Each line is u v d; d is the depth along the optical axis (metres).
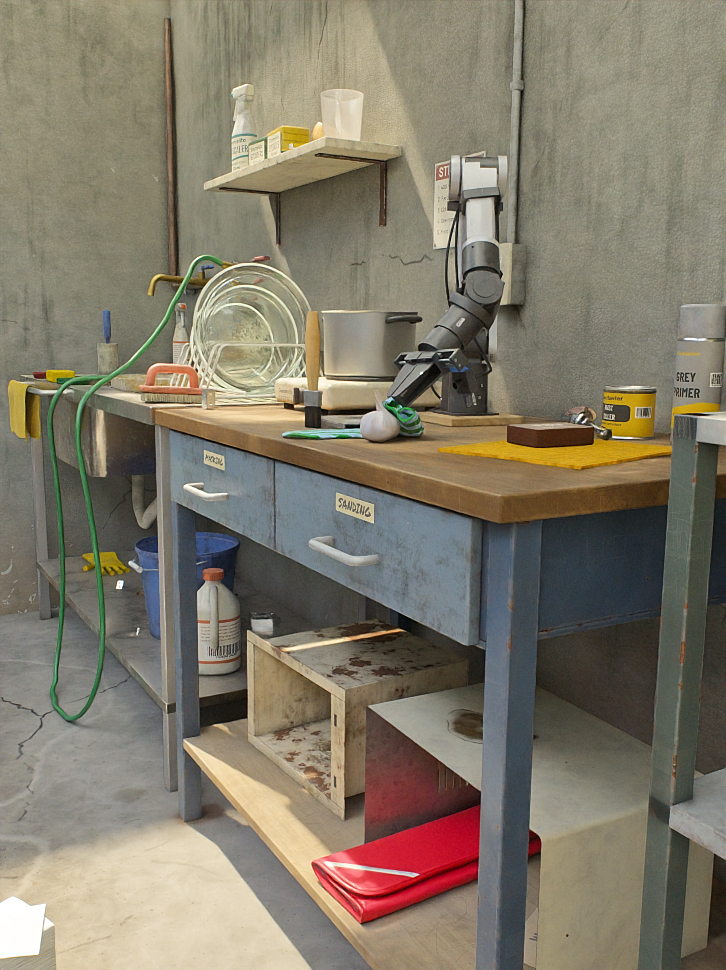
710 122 1.394
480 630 1.000
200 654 2.231
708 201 1.407
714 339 1.287
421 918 1.358
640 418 1.395
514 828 0.999
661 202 1.486
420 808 1.599
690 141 1.428
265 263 2.823
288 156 2.186
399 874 1.406
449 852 1.471
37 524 3.296
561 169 1.678
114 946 1.579
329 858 1.450
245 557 3.141
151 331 3.524
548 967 1.158
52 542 3.457
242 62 2.861
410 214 2.115
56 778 2.170
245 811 1.660
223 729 1.998
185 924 1.640
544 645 1.818
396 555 1.105
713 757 1.477
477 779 1.263
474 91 1.880
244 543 3.139
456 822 1.571
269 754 1.857
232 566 2.515
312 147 2.078
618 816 1.178
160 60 3.392
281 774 1.797
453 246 1.975
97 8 3.258
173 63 3.394
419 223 2.086
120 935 1.608
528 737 0.989
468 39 1.884
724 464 1.145
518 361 1.823
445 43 1.952
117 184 3.381
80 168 3.309
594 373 1.644
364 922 1.348
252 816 1.640
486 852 1.017
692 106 1.420
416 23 2.039
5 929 1.419
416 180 2.084
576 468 1.090
